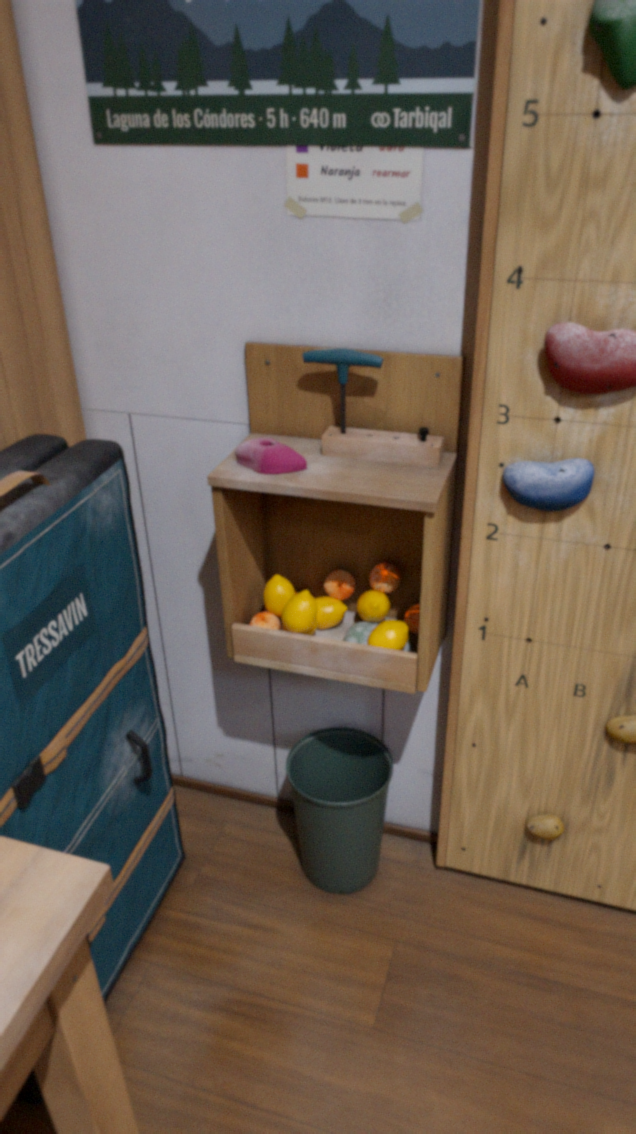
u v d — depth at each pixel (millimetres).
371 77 1160
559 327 1130
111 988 1574
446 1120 1380
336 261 1305
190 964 1636
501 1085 1426
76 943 724
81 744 1351
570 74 1015
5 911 724
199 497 1611
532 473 1246
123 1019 1543
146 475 1623
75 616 1272
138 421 1567
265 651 1481
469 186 1194
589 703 1464
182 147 1290
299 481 1306
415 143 1184
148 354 1489
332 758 1807
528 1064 1455
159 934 1695
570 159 1060
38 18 1259
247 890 1783
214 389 1484
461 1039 1496
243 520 1465
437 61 1126
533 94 1037
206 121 1256
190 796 2020
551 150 1062
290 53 1175
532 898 1748
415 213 1233
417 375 1343
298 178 1259
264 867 1833
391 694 1709
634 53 955
